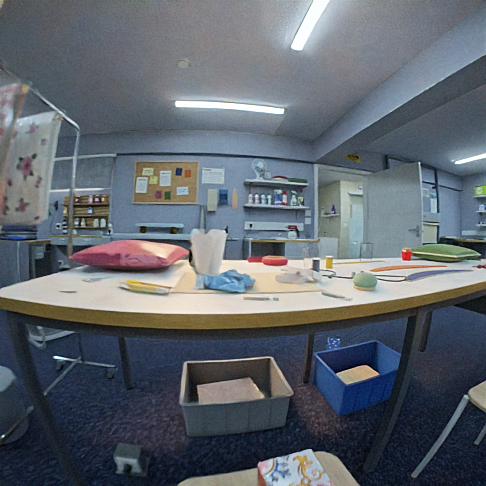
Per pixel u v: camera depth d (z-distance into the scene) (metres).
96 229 2.777
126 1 0.834
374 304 0.451
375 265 1.025
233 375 1.152
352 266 1.005
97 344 1.521
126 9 0.897
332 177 5.183
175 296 0.495
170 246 0.925
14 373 0.869
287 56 1.452
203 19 1.085
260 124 2.707
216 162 3.006
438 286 0.535
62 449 0.378
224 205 3.035
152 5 0.911
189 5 0.956
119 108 2.134
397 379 0.537
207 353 1.602
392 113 1.573
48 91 1.520
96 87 1.674
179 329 0.423
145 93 1.918
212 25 1.145
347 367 1.260
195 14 1.036
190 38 1.257
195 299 0.481
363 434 0.750
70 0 0.684
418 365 1.221
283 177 2.948
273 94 2.017
